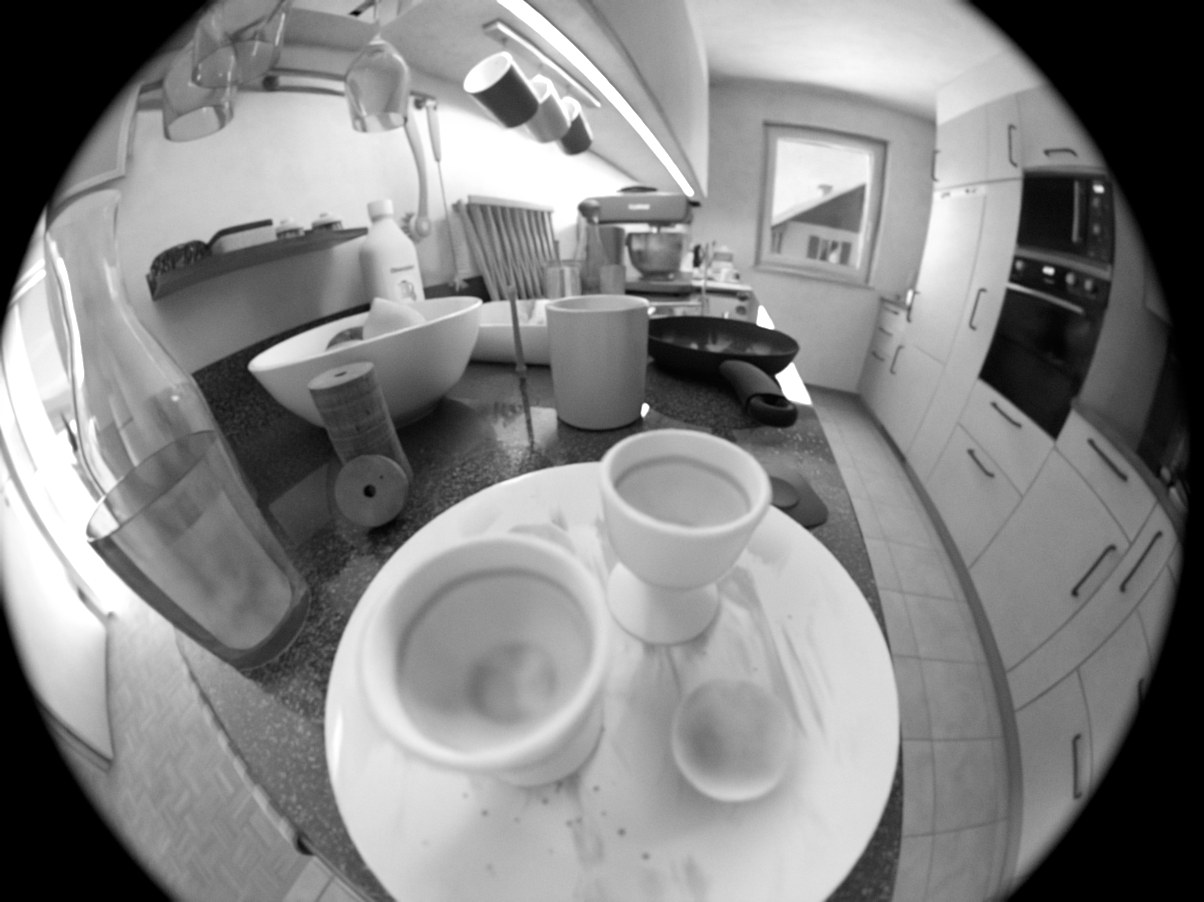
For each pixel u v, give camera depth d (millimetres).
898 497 1462
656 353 359
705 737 83
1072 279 359
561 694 70
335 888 349
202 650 104
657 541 79
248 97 156
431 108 363
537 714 68
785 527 142
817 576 120
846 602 107
